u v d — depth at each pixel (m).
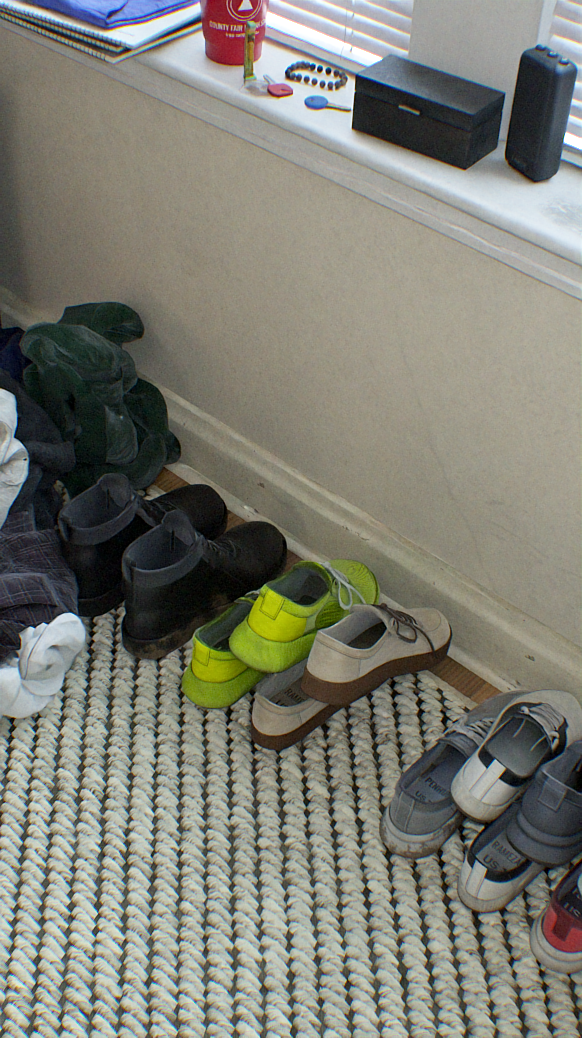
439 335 1.643
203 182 1.808
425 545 1.864
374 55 1.635
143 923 1.561
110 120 1.880
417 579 1.878
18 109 2.021
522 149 1.458
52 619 1.754
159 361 2.093
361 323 1.730
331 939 1.549
